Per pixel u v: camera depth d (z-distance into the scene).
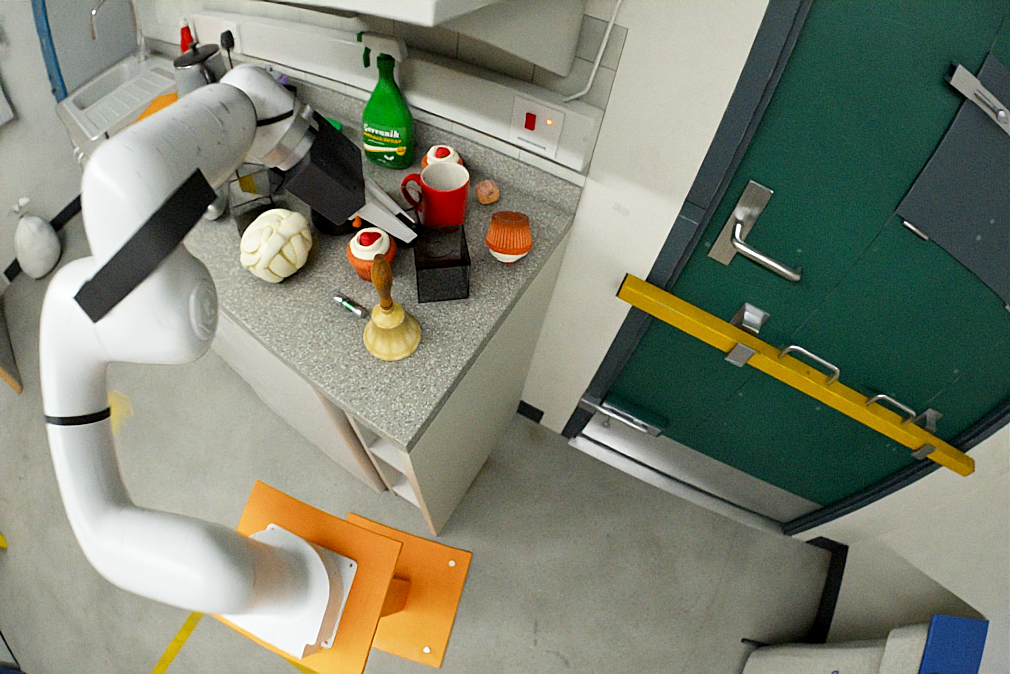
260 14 0.839
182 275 0.223
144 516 0.208
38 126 1.183
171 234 0.197
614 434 1.381
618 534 1.277
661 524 1.311
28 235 1.187
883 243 0.585
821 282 0.697
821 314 0.737
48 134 1.277
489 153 0.820
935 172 0.458
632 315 0.941
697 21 0.510
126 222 0.173
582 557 1.215
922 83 0.403
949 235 0.494
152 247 0.187
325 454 1.294
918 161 0.473
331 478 1.247
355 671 0.347
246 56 0.967
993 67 0.307
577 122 0.653
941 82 0.383
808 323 0.765
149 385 1.258
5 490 0.662
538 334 1.121
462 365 0.596
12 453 0.785
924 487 0.810
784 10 0.436
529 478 1.370
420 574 1.098
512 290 0.692
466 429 0.822
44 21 0.674
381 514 1.208
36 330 1.182
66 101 0.933
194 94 0.255
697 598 1.139
